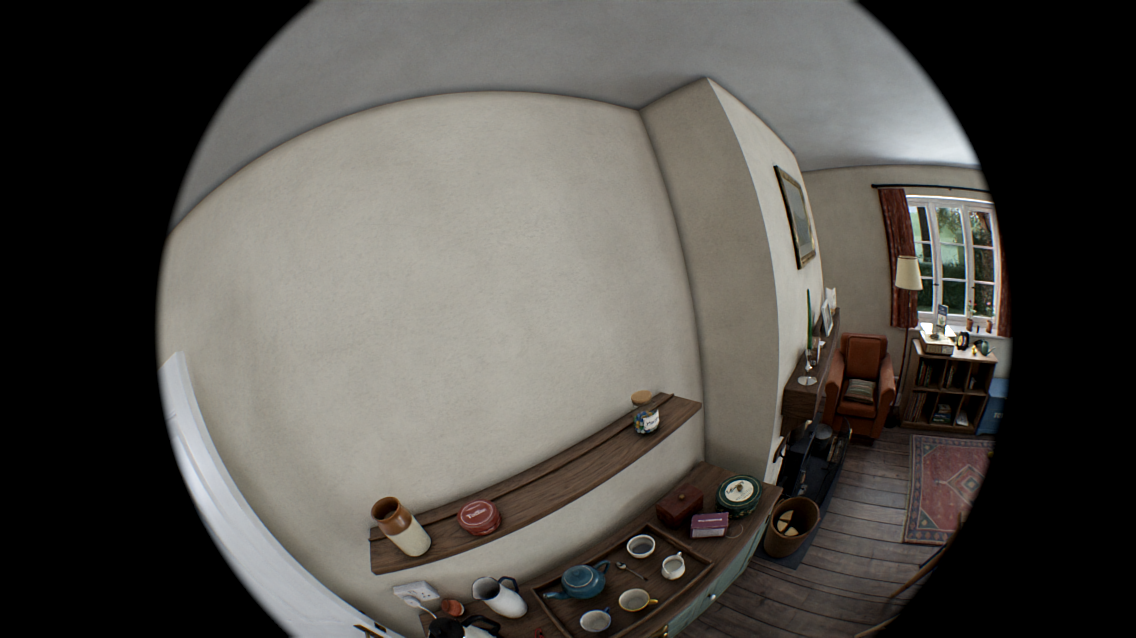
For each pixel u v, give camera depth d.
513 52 0.386
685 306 0.992
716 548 0.626
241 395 0.213
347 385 0.428
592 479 0.593
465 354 0.588
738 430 0.976
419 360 0.529
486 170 0.577
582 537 0.797
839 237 1.664
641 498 0.944
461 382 0.584
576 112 0.697
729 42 0.335
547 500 0.545
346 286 0.422
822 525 0.900
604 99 0.730
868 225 1.320
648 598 0.470
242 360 0.226
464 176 0.549
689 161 0.793
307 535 0.261
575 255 0.729
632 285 0.842
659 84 0.635
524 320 0.663
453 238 0.555
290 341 0.334
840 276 1.785
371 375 0.464
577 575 0.561
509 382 0.648
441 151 0.505
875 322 1.514
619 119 0.793
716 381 1.022
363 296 0.448
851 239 1.549
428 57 0.290
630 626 0.392
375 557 0.311
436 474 0.542
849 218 1.488
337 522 0.349
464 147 0.535
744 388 0.914
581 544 0.797
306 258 0.349
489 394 0.621
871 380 1.421
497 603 0.444
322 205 0.353
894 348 1.324
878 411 1.111
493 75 0.464
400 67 0.275
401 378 0.505
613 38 0.382
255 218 0.218
